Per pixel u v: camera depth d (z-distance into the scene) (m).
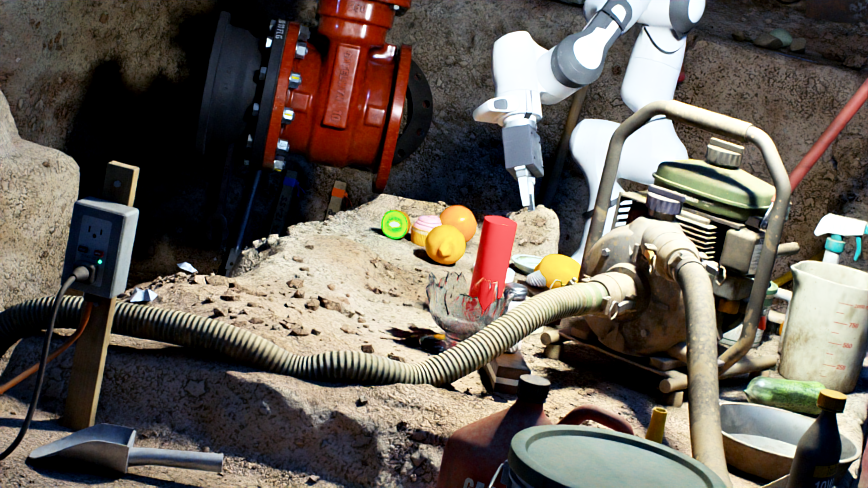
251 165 5.471
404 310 3.497
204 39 6.930
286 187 6.865
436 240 3.830
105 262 2.771
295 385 2.888
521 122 3.985
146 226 6.870
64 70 6.400
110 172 2.802
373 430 2.854
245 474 2.845
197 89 6.934
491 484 2.466
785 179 3.267
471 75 6.711
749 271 3.347
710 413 2.927
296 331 2.991
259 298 3.182
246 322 3.003
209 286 3.201
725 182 3.363
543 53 4.079
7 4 6.086
